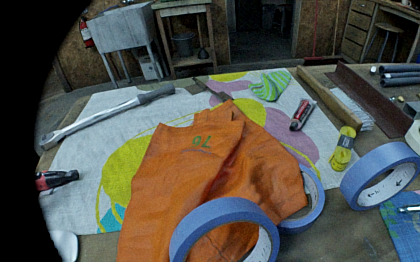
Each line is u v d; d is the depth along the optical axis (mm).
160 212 232
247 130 345
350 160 297
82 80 2227
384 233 215
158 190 250
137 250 202
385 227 220
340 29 2550
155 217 227
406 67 533
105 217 230
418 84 502
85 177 274
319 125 359
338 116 374
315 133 343
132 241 208
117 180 272
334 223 227
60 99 2120
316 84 431
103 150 317
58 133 329
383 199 233
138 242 207
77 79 2195
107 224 223
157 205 242
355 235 216
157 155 302
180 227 144
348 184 204
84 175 277
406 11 1515
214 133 316
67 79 2145
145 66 2167
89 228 217
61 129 366
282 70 534
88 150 317
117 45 1628
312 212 212
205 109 366
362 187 190
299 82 486
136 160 300
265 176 247
